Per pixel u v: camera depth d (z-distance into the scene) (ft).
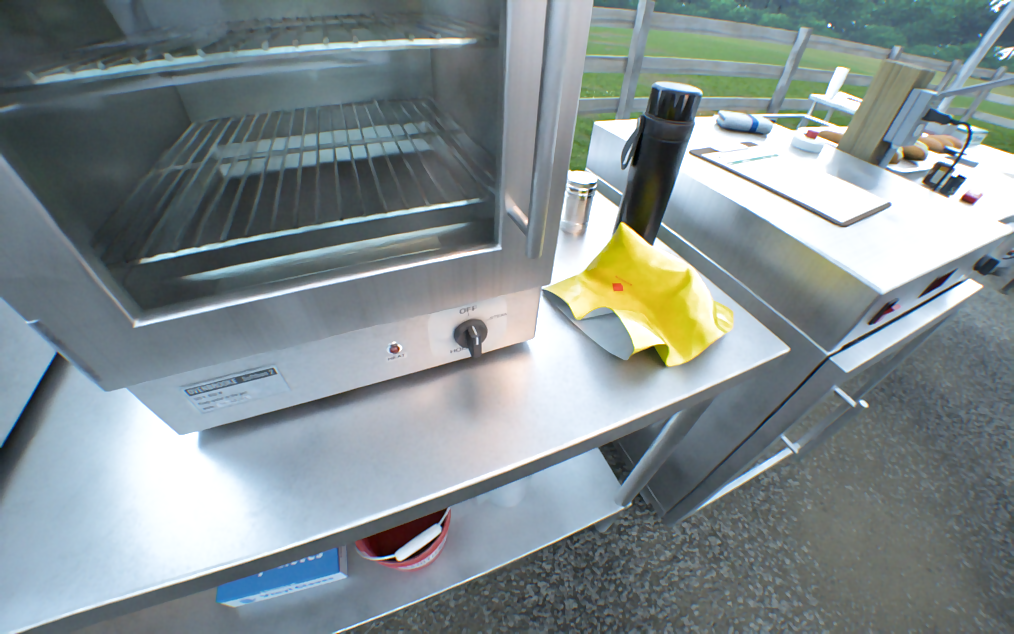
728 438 2.197
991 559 3.060
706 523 3.436
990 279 7.029
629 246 1.461
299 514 0.925
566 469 3.032
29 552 0.781
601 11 9.080
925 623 2.710
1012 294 6.636
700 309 1.315
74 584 0.746
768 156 2.324
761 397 1.915
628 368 1.341
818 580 3.022
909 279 1.359
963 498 3.524
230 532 0.877
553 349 1.397
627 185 1.729
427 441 1.102
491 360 1.347
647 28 9.493
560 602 2.945
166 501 0.916
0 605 0.701
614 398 1.242
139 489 0.930
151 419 1.093
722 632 2.765
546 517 2.743
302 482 0.989
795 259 1.586
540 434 1.134
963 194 2.569
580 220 1.969
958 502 3.494
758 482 3.742
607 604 2.936
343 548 2.441
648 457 2.271
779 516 3.471
